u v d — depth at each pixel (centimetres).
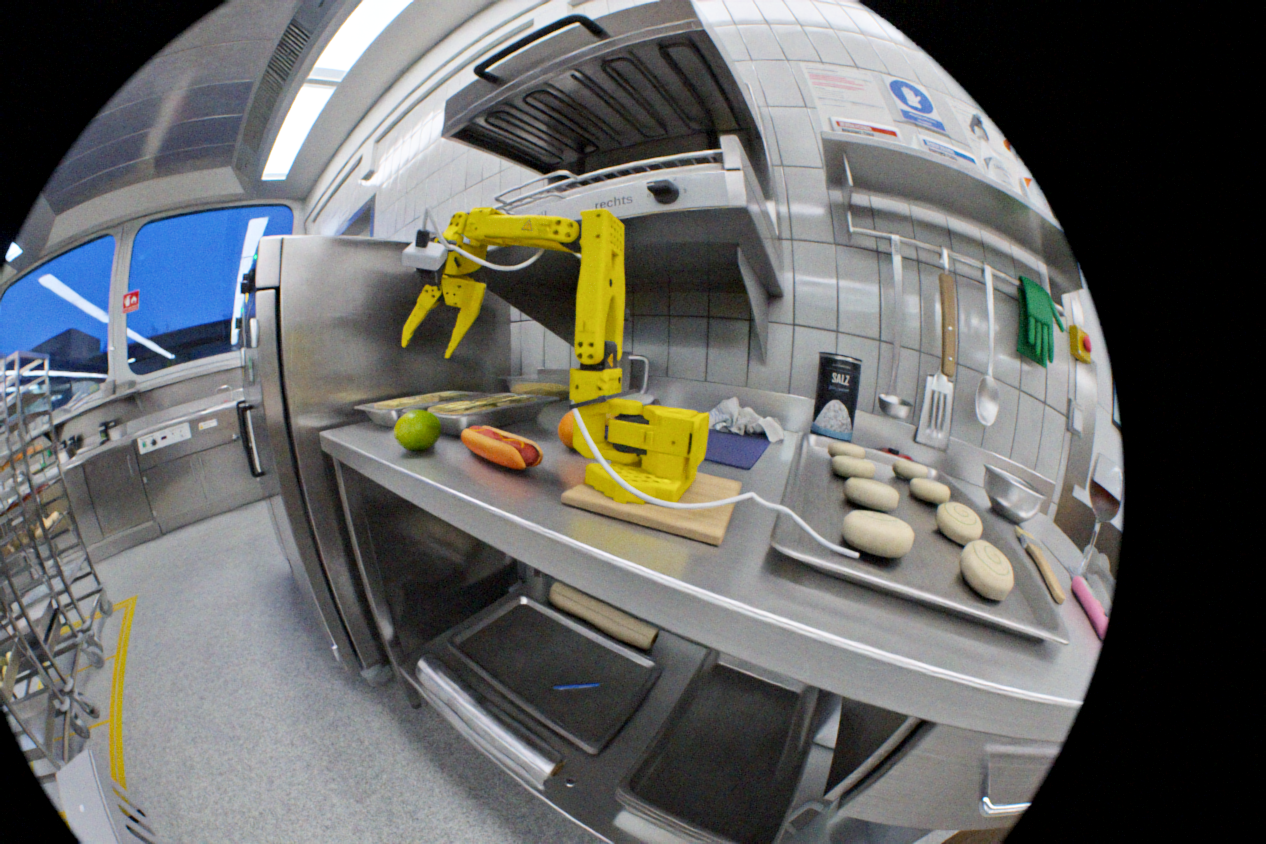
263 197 194.0
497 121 48.1
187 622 109.1
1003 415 26.9
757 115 35.4
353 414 73.9
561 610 113.5
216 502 221.4
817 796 41.0
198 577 143.4
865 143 19.3
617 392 32.2
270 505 113.7
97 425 135.9
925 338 38.6
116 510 138.1
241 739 68.1
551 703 76.7
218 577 147.3
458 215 29.9
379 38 58.3
